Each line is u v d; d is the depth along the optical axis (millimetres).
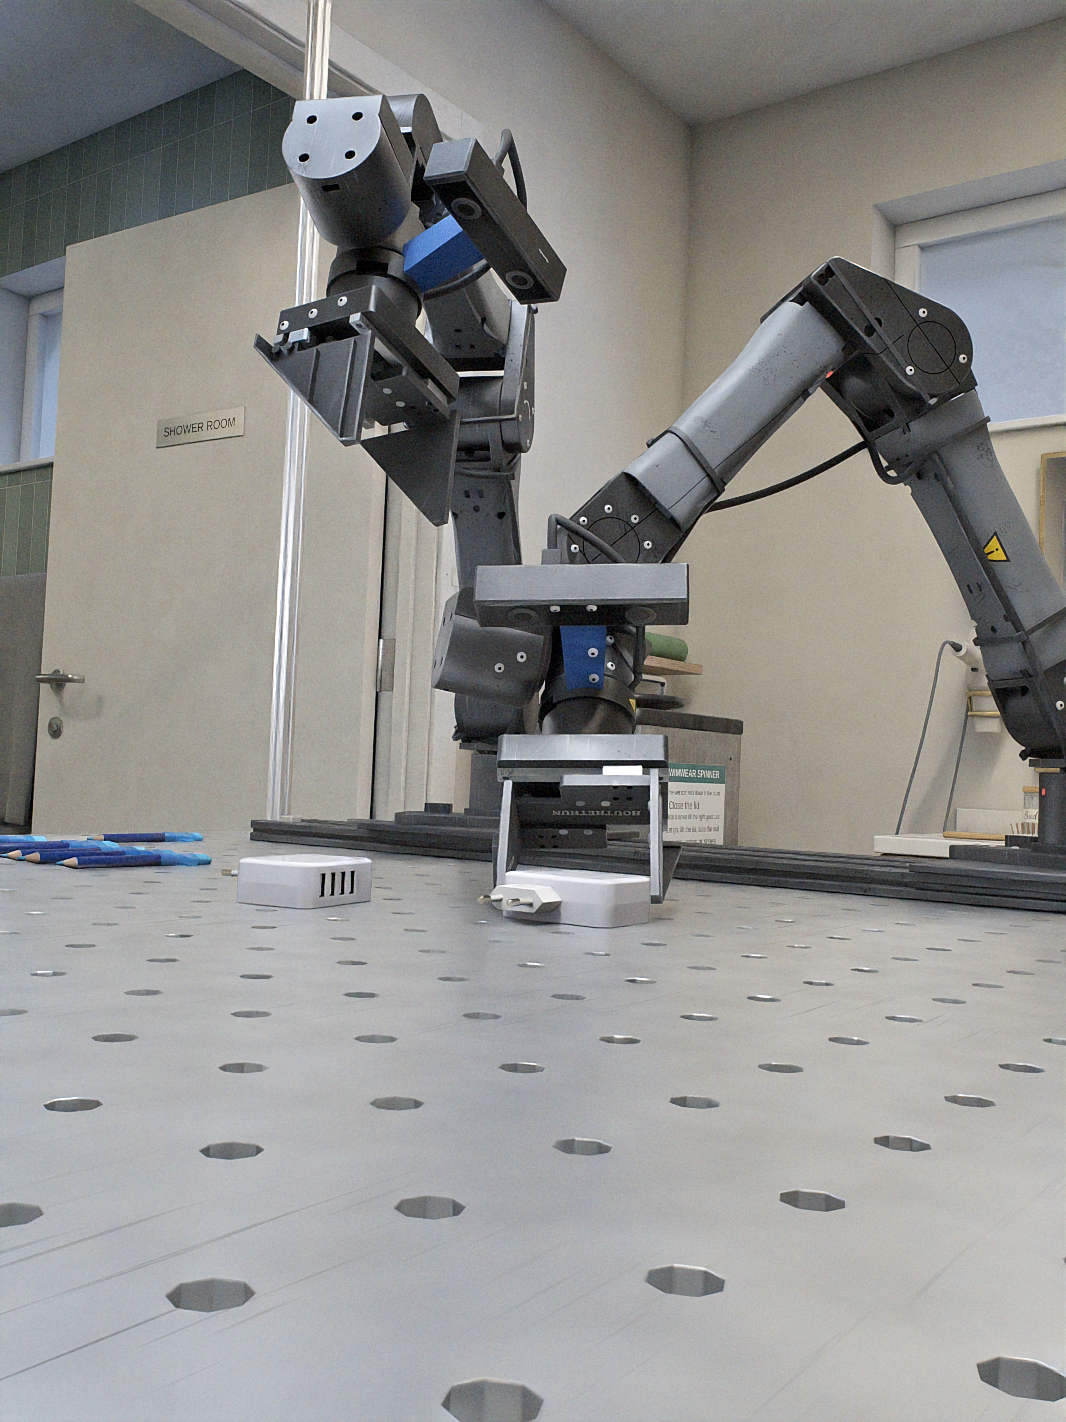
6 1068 319
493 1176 250
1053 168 2692
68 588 2920
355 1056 348
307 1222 220
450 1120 288
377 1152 262
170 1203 227
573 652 781
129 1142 262
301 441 1495
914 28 2731
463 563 1110
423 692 2413
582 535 778
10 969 464
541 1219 227
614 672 810
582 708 788
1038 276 2822
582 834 790
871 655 2826
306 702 2516
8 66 3030
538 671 802
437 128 882
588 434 2825
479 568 758
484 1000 440
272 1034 371
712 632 3063
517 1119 291
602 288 2867
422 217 875
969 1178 261
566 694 795
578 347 2793
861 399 900
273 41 2120
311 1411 156
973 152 2763
